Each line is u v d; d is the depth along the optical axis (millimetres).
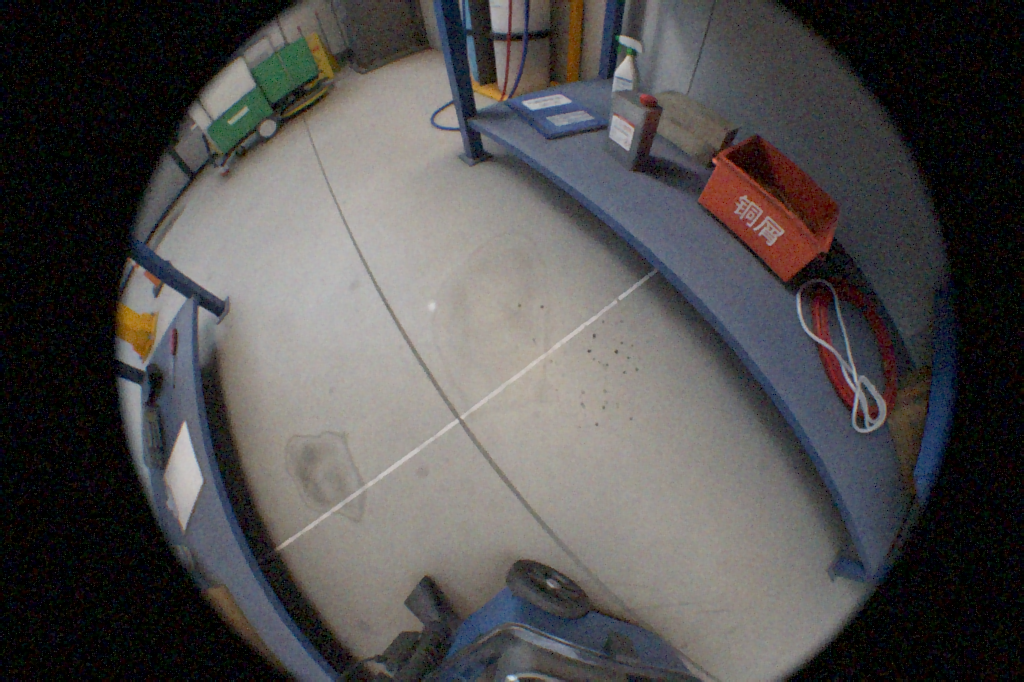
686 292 521
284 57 815
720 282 511
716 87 622
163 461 351
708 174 629
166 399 423
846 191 483
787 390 435
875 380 426
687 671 216
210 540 303
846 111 314
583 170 616
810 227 510
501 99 955
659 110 459
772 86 462
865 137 313
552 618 319
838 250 562
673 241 543
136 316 579
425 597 401
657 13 514
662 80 757
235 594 260
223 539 315
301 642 254
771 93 484
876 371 434
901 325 480
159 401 418
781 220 411
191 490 339
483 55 935
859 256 556
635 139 533
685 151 657
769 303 497
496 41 805
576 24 727
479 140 828
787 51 324
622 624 364
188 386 442
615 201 580
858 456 371
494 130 688
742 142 459
